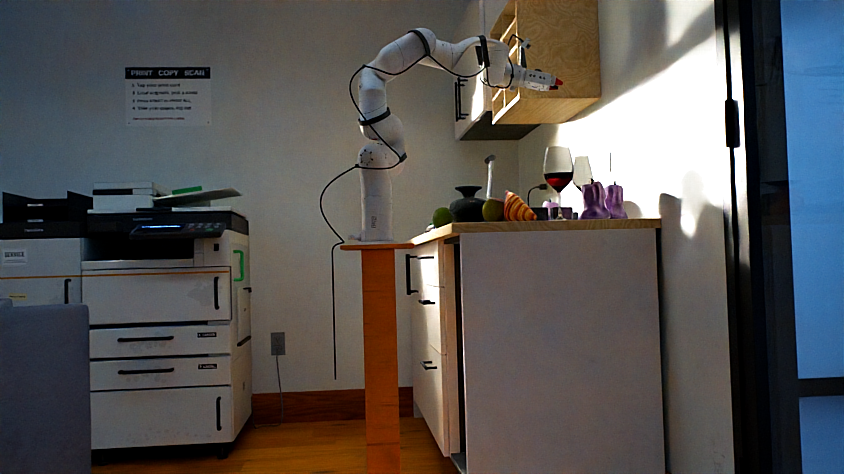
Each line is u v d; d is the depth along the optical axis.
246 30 3.891
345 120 3.924
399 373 3.901
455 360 2.669
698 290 2.004
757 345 1.741
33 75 3.774
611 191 2.317
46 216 3.414
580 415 2.177
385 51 2.268
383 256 2.284
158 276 3.085
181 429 3.071
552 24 2.701
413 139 3.957
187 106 3.839
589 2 2.718
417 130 3.961
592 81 2.708
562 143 3.208
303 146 3.897
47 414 1.498
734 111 1.801
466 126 3.582
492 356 2.158
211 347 3.096
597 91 2.708
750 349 1.757
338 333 3.878
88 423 1.553
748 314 1.762
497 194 3.991
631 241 2.213
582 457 2.173
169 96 3.832
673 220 2.145
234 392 3.168
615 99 2.575
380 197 2.295
